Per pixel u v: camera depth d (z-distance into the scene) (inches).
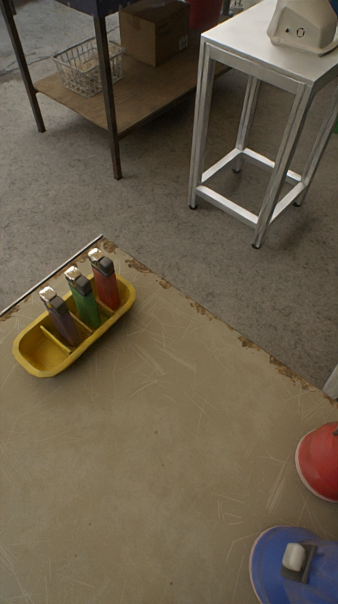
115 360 14.95
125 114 67.87
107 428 13.50
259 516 12.15
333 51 43.40
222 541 11.75
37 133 79.36
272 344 53.89
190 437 13.43
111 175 72.74
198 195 64.37
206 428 13.62
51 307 12.95
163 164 75.04
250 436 13.51
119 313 14.96
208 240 64.34
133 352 15.16
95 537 11.70
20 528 11.77
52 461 12.84
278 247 63.99
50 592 10.95
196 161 59.22
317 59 42.26
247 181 73.03
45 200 68.43
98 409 13.87
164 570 11.30
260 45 43.72
